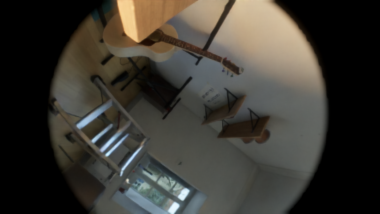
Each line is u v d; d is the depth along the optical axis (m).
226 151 2.526
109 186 1.915
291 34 0.556
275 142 1.504
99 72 1.086
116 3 0.717
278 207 1.624
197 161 2.350
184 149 2.338
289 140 1.283
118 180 1.971
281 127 1.212
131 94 2.073
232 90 1.258
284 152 1.545
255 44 0.746
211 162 2.408
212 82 1.355
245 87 1.112
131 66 1.504
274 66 0.779
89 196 0.986
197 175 2.297
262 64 0.827
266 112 1.191
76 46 0.697
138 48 0.733
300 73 0.689
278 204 1.665
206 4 0.716
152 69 2.012
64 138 1.164
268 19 0.578
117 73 1.350
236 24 0.716
